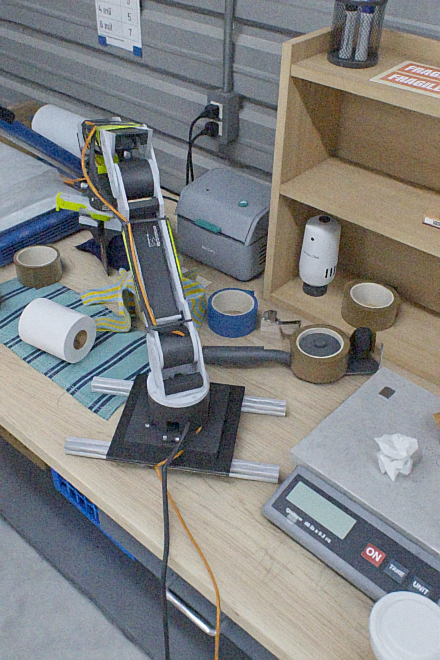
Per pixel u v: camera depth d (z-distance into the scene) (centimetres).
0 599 177.7
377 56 105.6
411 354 119.6
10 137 132.6
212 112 140.5
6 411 108.9
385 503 89.0
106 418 107.9
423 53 107.9
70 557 165.8
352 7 101.4
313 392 114.0
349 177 120.8
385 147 120.5
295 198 117.2
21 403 110.4
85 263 143.6
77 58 173.7
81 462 101.0
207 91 142.5
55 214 147.3
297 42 103.8
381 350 115.0
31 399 111.2
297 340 116.0
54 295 133.8
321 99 116.3
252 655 93.0
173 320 99.6
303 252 127.8
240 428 107.1
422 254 125.9
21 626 172.1
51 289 135.4
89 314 129.2
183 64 149.2
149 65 157.0
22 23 181.0
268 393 113.5
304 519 89.4
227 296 129.3
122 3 152.3
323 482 92.3
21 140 134.9
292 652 79.2
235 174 143.6
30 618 173.8
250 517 93.9
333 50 103.9
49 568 185.1
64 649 167.7
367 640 80.5
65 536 170.5
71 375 115.6
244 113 145.4
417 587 81.2
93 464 100.7
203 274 141.3
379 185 118.6
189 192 139.5
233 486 98.1
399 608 70.9
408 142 117.0
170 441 98.8
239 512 94.5
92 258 145.2
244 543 90.6
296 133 114.8
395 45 110.3
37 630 171.4
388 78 99.9
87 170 122.2
